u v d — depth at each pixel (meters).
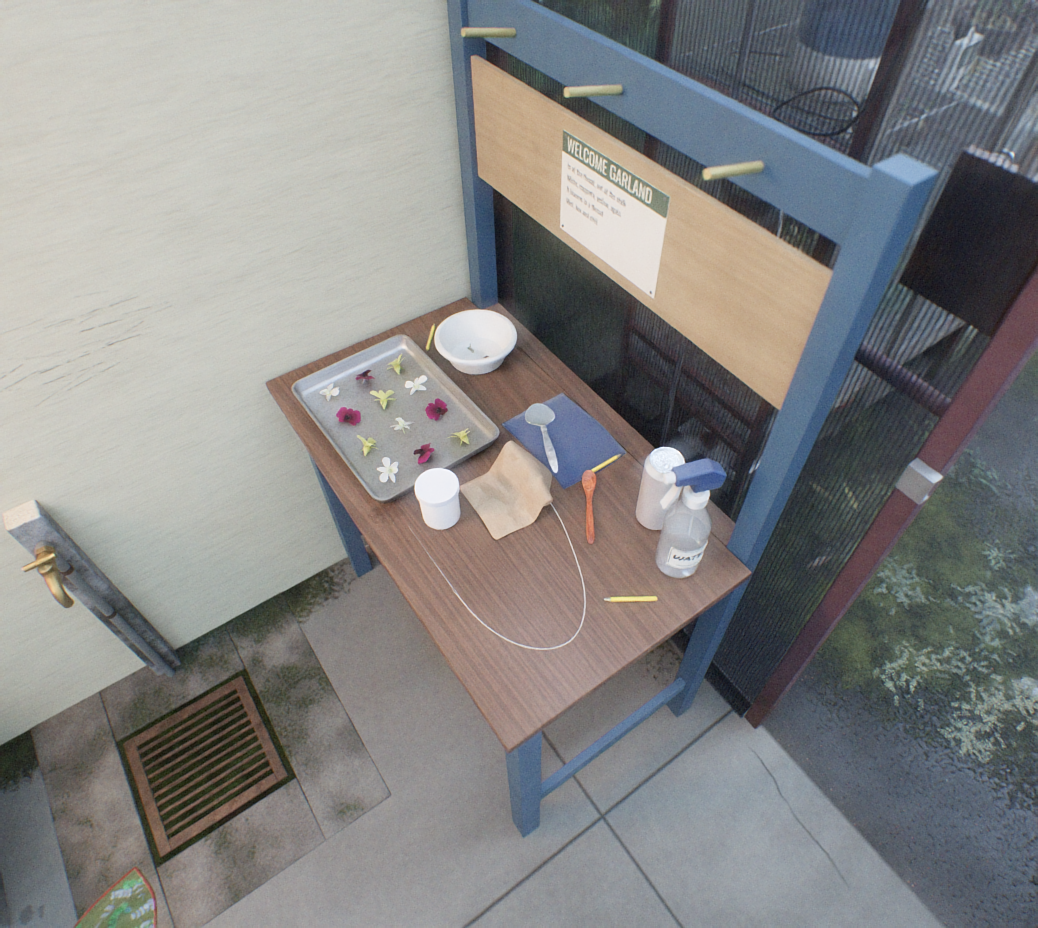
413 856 1.525
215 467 1.526
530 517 1.217
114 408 1.293
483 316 1.497
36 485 1.296
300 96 1.140
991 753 1.675
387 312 1.540
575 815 1.583
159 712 1.721
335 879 1.495
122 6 0.929
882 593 1.957
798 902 1.473
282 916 1.450
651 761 1.661
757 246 0.852
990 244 0.733
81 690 1.714
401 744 1.681
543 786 1.439
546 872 1.508
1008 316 0.761
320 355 1.504
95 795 1.595
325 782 1.621
